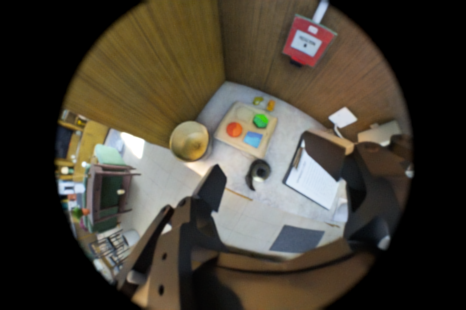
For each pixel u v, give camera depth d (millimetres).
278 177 272
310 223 972
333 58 87
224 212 1060
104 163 611
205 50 160
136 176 1146
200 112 322
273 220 1021
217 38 154
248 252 920
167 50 89
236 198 1095
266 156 286
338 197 245
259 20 88
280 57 169
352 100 134
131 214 994
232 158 286
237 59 231
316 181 260
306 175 266
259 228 1004
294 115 316
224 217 1046
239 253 916
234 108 297
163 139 212
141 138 145
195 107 280
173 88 162
